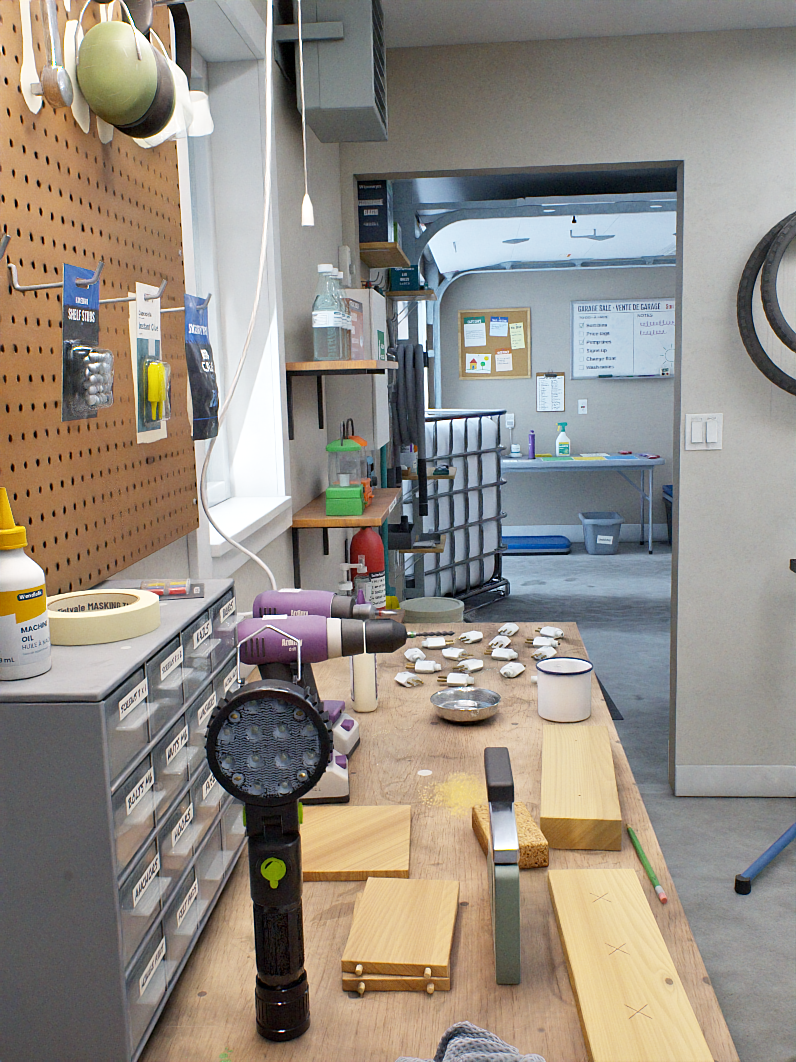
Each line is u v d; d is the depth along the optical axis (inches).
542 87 122.48
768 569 129.49
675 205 197.25
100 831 28.79
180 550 57.34
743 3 111.30
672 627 135.03
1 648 29.23
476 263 295.78
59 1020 29.84
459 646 78.46
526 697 65.82
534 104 122.85
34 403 36.56
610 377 321.82
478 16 113.07
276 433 83.85
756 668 131.60
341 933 38.63
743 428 126.97
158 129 43.34
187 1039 32.69
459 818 48.29
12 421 34.83
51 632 33.24
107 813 28.69
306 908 40.52
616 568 288.64
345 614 55.00
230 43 75.33
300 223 97.48
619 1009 32.40
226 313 82.61
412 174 127.08
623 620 229.28
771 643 130.94
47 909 29.30
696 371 126.32
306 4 85.90
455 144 124.26
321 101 87.00
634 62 121.26
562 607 243.37
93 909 29.19
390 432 169.76
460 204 200.03
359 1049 31.97
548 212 199.24
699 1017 33.08
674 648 133.83
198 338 48.32
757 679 131.82
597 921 37.58
